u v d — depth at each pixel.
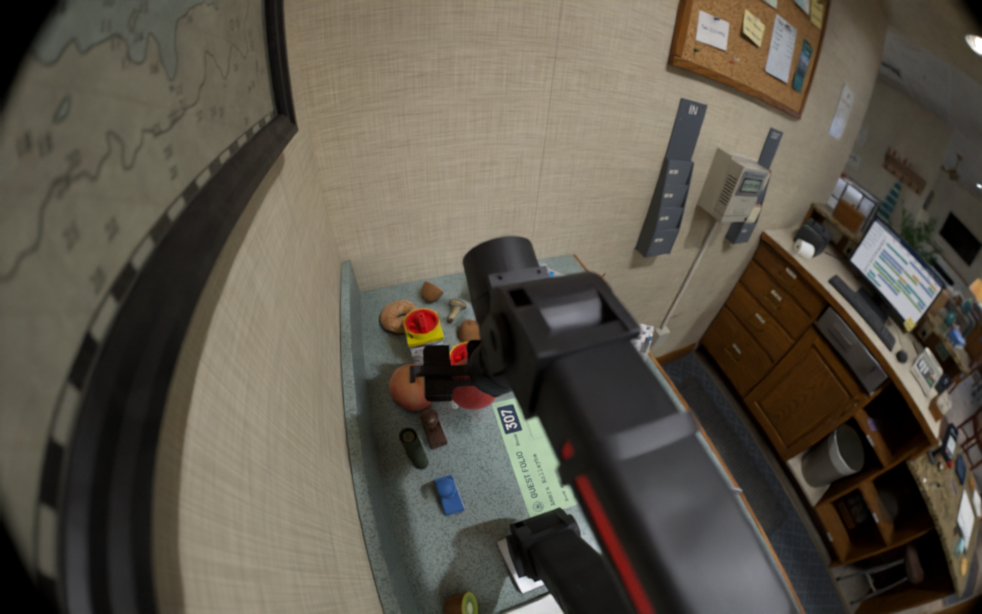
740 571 0.076
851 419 1.250
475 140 0.595
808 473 1.120
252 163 0.179
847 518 0.905
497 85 0.526
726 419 1.549
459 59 0.467
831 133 0.901
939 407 0.480
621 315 0.166
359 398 0.478
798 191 1.123
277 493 0.176
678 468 0.110
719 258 1.240
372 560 0.297
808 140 0.895
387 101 0.480
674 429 0.120
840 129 0.899
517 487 0.474
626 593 0.099
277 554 0.140
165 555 0.055
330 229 0.596
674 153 0.766
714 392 1.676
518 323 0.161
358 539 0.300
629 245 0.976
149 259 0.079
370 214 0.625
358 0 0.329
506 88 0.535
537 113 0.593
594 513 0.123
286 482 0.197
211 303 0.155
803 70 0.619
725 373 1.639
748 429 1.497
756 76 0.620
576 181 0.746
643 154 0.746
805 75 0.638
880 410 0.869
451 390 0.330
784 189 1.070
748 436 1.469
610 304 0.171
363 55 0.404
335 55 0.384
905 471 0.705
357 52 0.396
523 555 0.297
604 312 0.176
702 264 1.218
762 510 1.156
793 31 0.506
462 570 0.374
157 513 0.063
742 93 0.672
